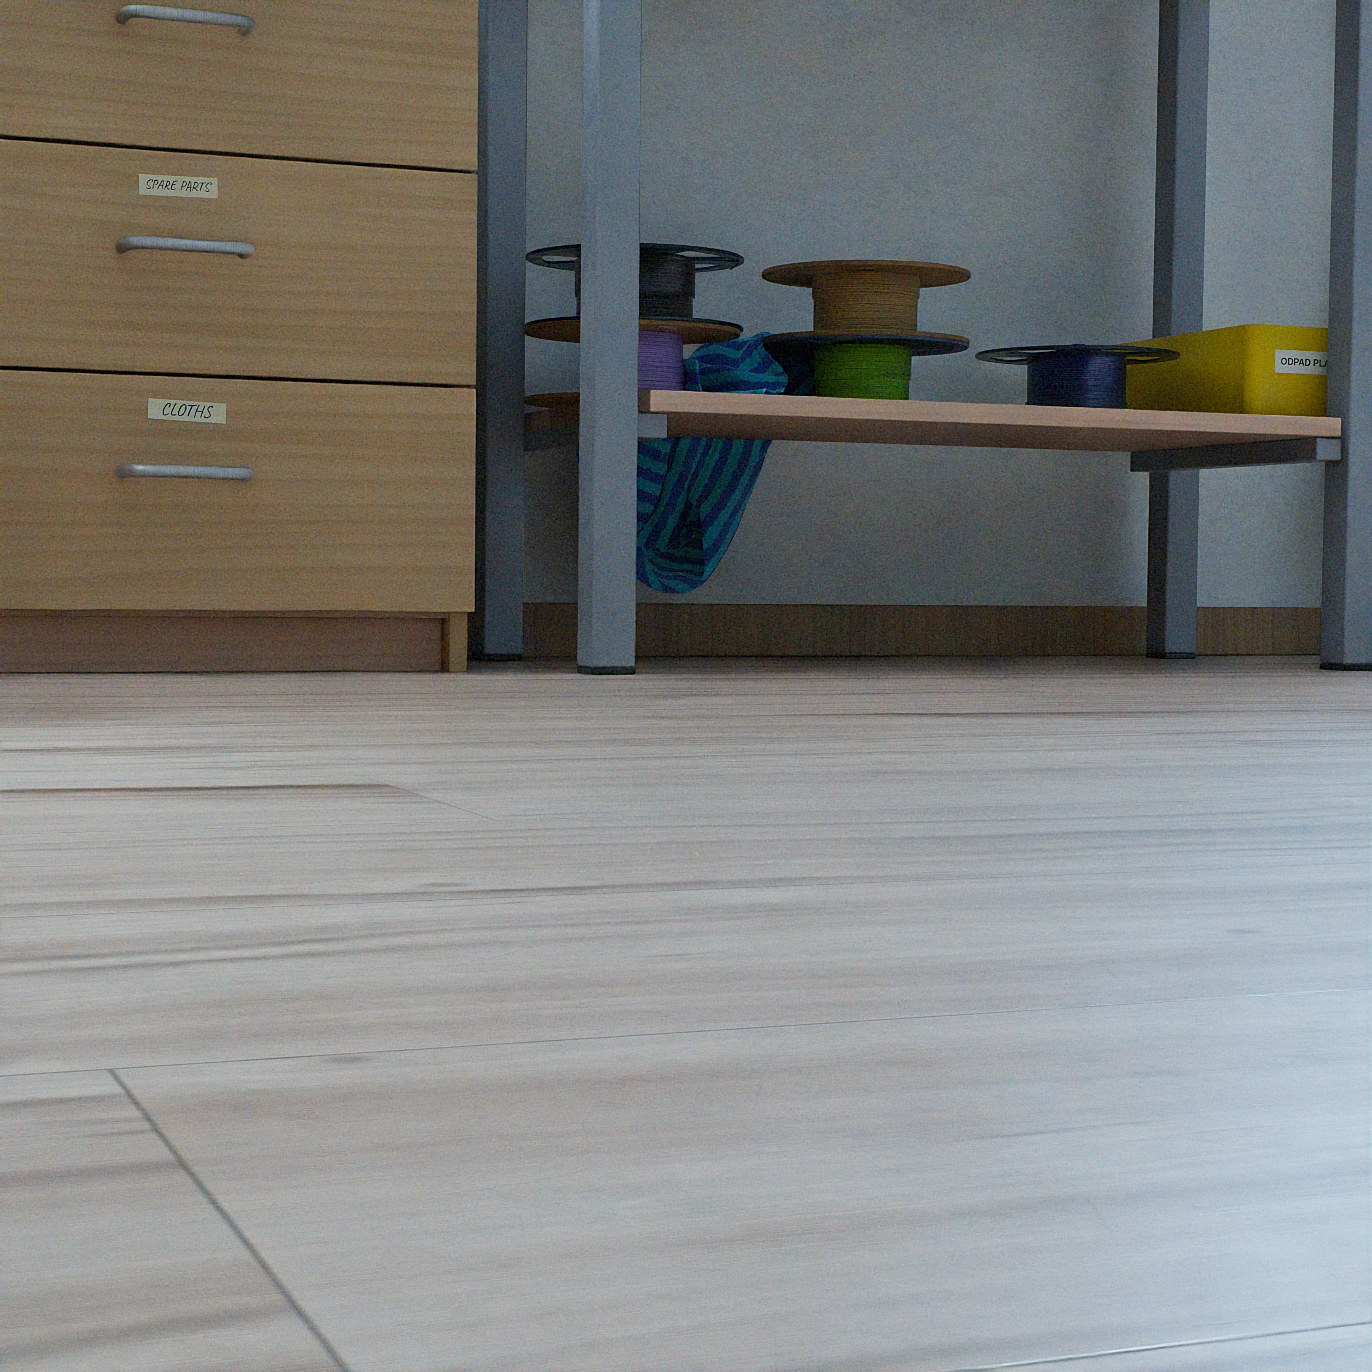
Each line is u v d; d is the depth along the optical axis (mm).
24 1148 363
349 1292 293
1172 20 2597
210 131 1958
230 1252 309
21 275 1909
